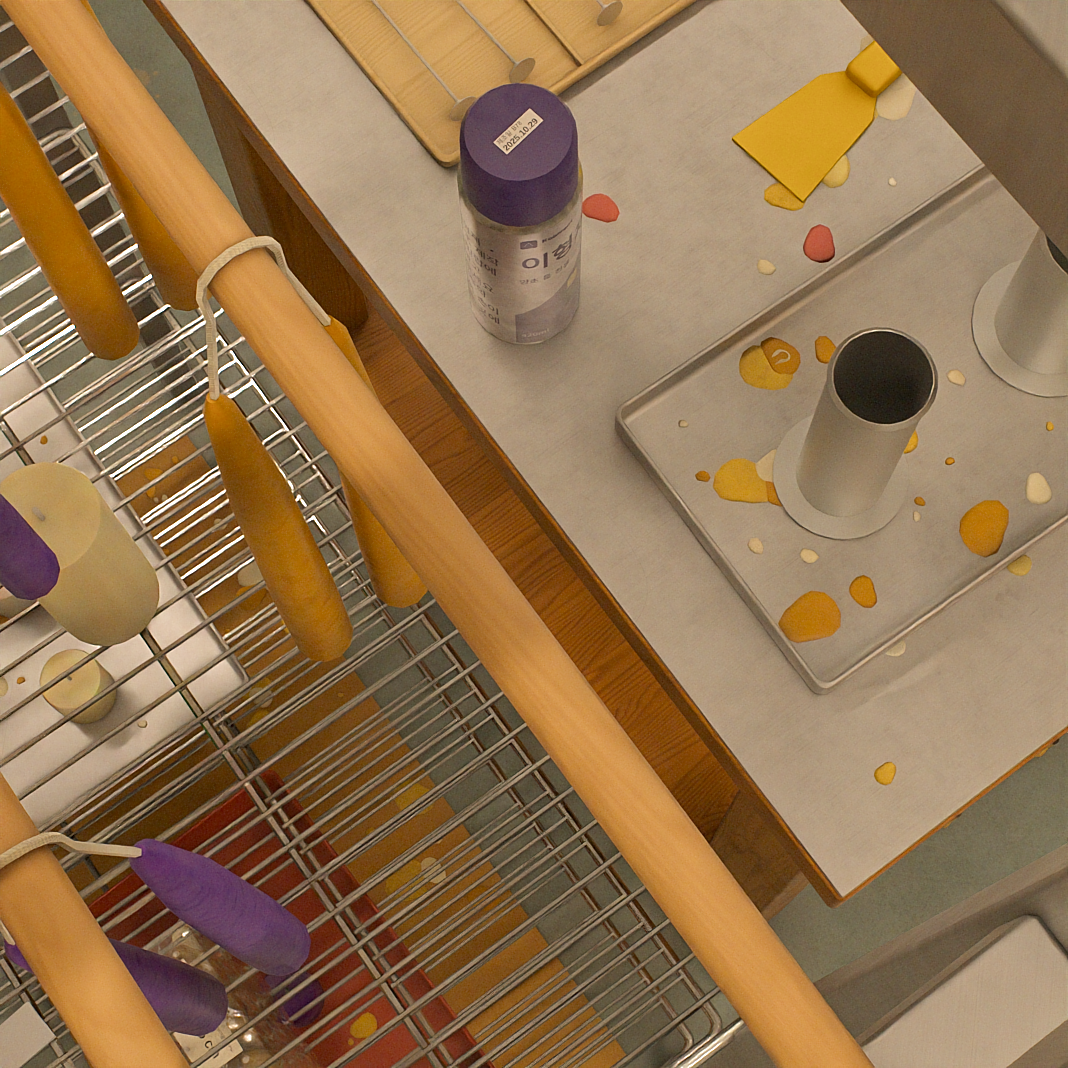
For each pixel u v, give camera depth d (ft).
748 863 4.715
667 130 3.932
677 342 3.795
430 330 3.808
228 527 6.633
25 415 4.735
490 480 6.013
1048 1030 1.266
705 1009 4.313
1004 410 3.735
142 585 3.511
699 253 3.851
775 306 3.739
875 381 3.447
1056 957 1.280
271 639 6.515
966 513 3.673
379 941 5.254
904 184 3.890
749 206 3.880
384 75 3.962
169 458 6.710
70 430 4.720
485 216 3.318
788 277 3.833
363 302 6.052
